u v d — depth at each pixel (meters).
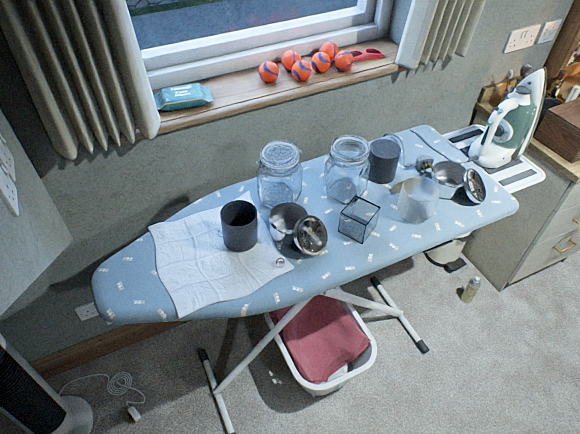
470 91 1.821
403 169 1.378
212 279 1.091
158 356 1.895
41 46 0.978
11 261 0.750
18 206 0.912
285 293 1.068
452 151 1.440
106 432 1.691
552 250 1.990
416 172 1.369
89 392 1.792
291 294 1.067
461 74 1.726
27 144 1.159
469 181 1.255
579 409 1.764
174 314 1.030
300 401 1.771
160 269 1.112
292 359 1.750
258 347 1.657
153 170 1.388
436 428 1.708
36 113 1.117
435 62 1.514
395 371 1.858
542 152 1.665
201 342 1.939
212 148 1.431
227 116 1.374
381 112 1.670
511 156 1.436
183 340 1.945
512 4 1.595
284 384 1.817
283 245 1.168
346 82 1.461
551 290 2.138
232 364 1.873
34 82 0.982
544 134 1.667
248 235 1.111
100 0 0.969
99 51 1.021
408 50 1.455
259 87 1.415
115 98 1.112
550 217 1.734
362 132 1.698
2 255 0.717
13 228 0.826
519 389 1.814
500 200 1.289
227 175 1.539
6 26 0.894
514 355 1.912
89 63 1.008
